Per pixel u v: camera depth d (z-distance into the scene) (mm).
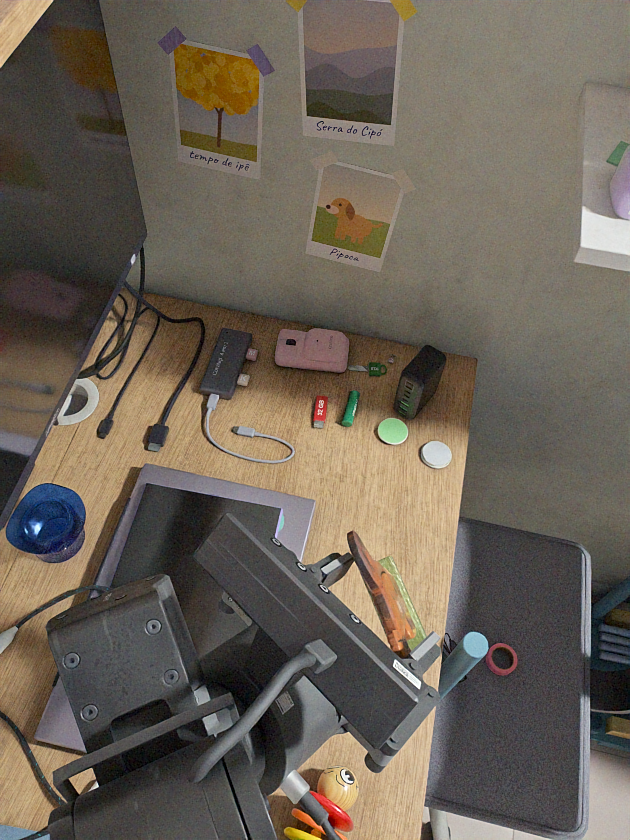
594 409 1053
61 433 910
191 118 784
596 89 651
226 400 947
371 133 750
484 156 745
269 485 882
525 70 662
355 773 715
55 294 629
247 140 792
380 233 861
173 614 325
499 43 647
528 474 1243
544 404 1069
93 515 852
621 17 607
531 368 1008
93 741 285
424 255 876
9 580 806
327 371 971
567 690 1034
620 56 633
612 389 1007
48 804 691
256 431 923
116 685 289
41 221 580
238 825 234
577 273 847
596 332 921
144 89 769
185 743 293
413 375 870
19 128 523
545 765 982
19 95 514
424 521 864
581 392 1027
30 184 553
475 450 1217
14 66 501
